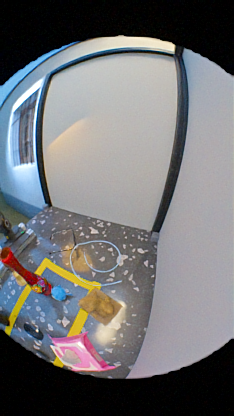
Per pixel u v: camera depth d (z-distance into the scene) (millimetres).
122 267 407
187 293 131
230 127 69
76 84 252
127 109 320
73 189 597
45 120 389
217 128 107
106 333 167
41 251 399
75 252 440
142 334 165
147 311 246
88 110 345
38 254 380
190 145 261
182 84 165
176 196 378
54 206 728
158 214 495
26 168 942
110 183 520
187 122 261
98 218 661
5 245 292
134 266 414
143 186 486
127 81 233
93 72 203
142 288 329
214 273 92
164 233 446
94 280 344
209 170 160
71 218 638
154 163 420
